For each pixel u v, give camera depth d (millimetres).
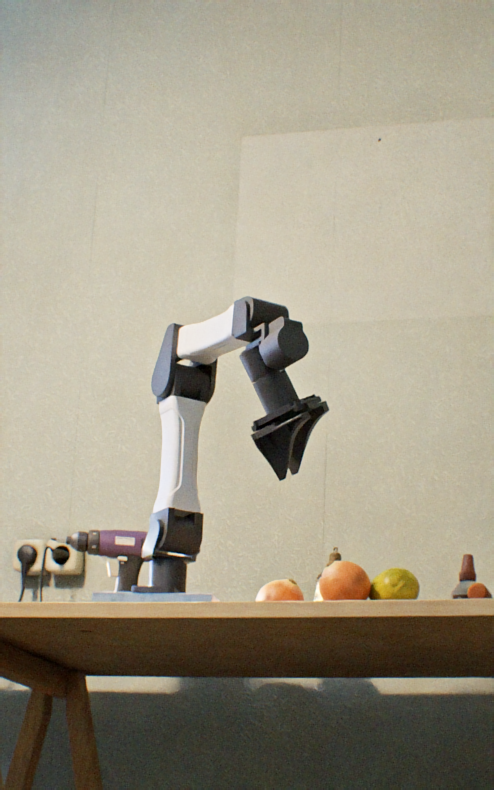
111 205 3700
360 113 3603
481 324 3386
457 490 3297
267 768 3231
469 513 3276
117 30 3838
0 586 3497
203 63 3747
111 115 3771
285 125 3643
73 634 2858
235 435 3457
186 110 3722
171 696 3326
